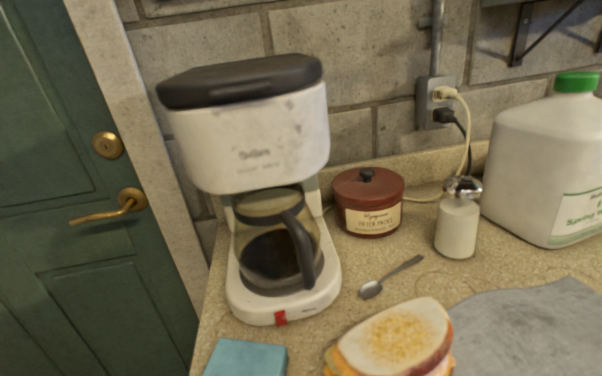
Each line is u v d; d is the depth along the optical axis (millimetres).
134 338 891
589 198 419
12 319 799
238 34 521
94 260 751
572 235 447
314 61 293
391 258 491
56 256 731
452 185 429
